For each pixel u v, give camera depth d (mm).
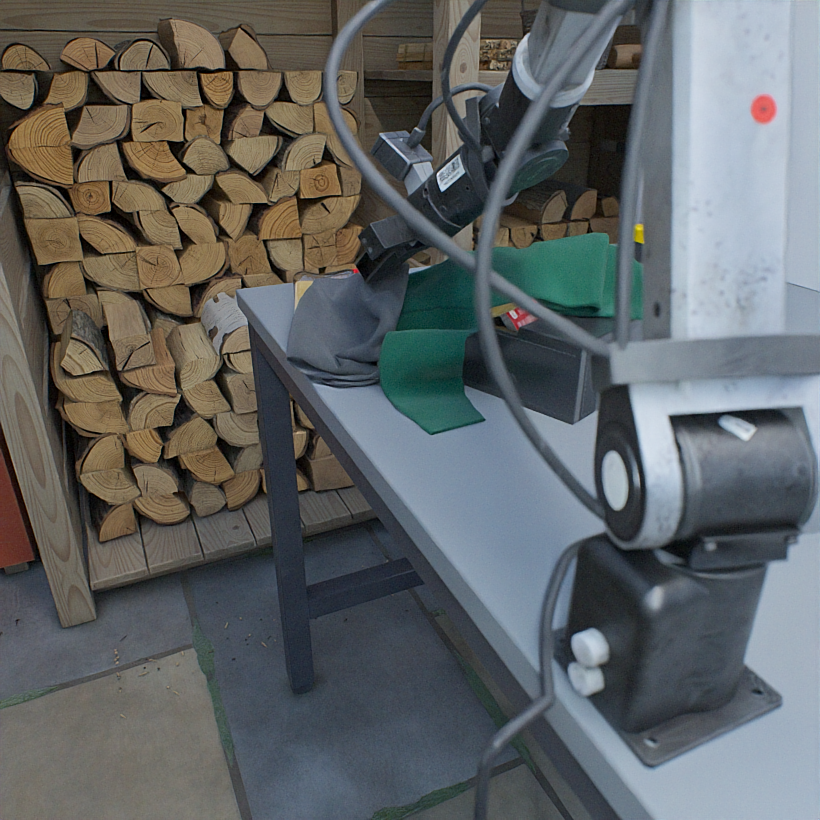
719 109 280
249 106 1607
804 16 943
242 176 1661
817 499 296
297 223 1759
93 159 1523
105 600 1574
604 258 674
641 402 294
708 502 291
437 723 1279
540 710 335
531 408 655
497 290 296
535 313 294
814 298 970
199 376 1529
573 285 661
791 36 283
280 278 1897
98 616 1528
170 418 1531
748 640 335
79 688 1351
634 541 301
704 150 282
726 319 292
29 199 1496
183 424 1558
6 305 1192
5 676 1378
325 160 1811
